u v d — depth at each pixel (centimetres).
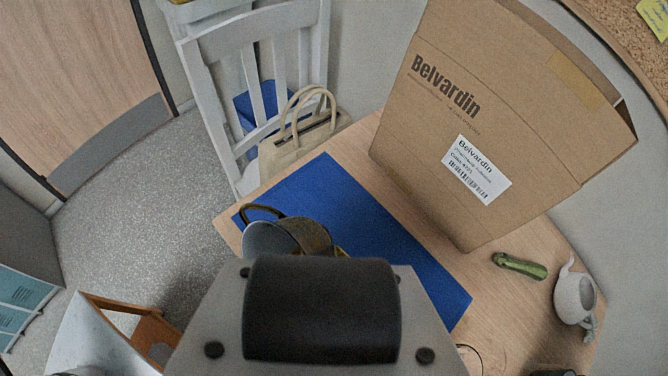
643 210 28.6
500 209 32.9
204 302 8.0
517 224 31.5
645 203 27.6
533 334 39.2
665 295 24.4
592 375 56.3
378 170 51.0
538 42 16.9
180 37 82.9
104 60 79.2
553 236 50.9
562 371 27.9
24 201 75.0
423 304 8.9
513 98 23.0
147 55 97.4
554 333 39.5
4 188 57.6
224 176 128.7
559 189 23.4
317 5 53.1
